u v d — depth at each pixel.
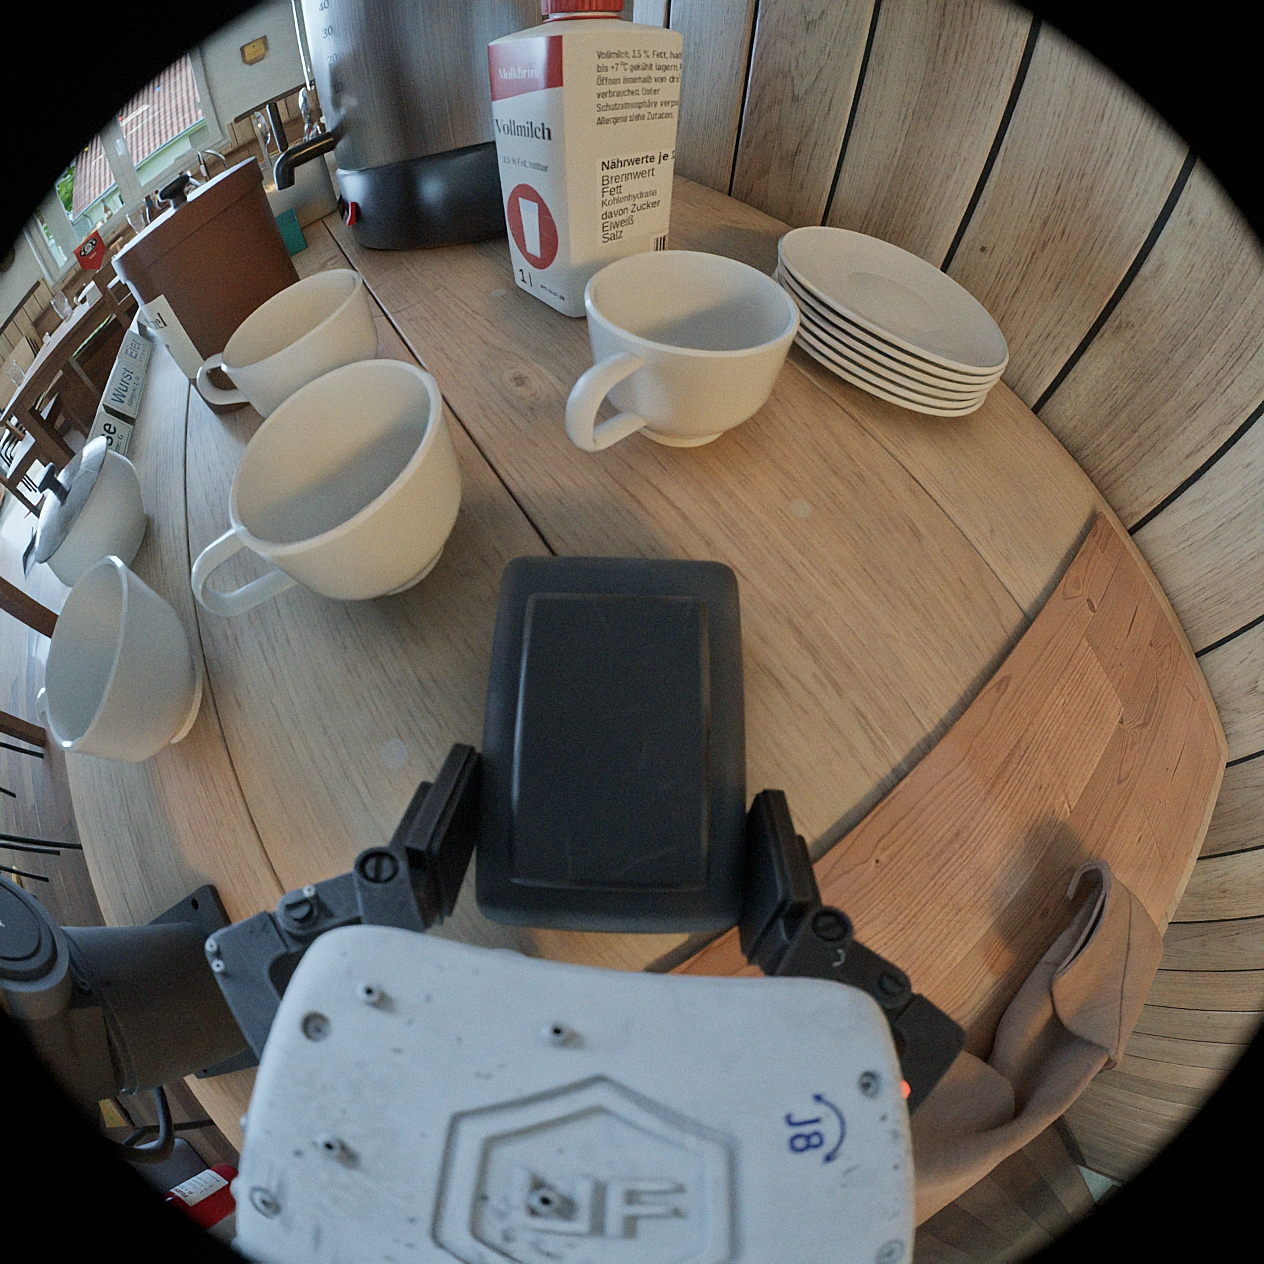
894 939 0.141
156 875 0.133
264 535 0.137
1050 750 0.165
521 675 0.125
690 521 0.200
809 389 0.232
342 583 0.141
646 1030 0.057
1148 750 0.164
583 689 0.123
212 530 0.195
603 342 0.159
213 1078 0.096
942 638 0.186
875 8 0.081
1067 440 0.239
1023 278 0.192
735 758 0.131
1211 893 0.178
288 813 0.152
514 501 0.203
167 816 0.144
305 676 0.172
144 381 0.256
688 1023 0.058
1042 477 0.226
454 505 0.161
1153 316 0.121
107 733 0.101
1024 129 0.101
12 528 1.168
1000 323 0.233
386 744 0.165
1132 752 0.164
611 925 0.115
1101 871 0.127
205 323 0.160
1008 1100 0.088
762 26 0.150
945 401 0.206
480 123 0.186
